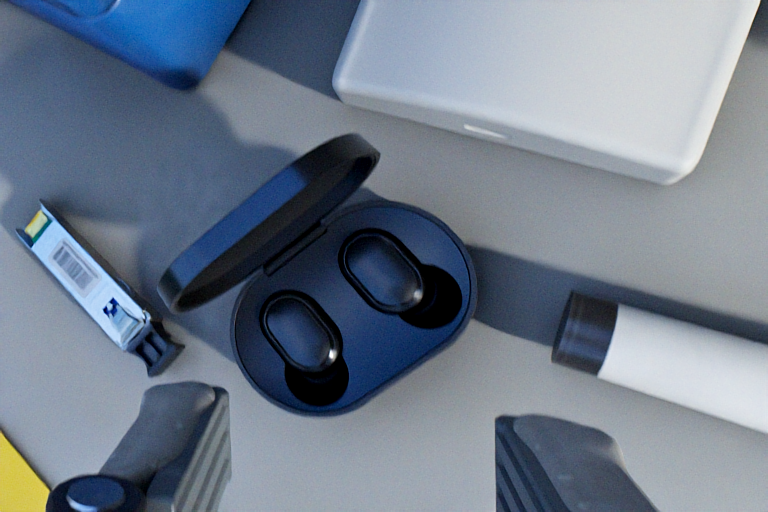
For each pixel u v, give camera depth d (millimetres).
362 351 175
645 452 158
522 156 180
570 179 174
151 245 225
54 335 237
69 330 234
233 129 219
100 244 234
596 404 164
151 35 188
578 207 172
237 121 219
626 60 154
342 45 207
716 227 159
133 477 89
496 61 164
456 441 176
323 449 190
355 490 185
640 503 79
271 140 212
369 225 179
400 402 183
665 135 150
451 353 180
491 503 170
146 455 94
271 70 216
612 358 151
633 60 153
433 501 176
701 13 151
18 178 255
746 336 153
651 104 152
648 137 151
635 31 154
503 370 174
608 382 163
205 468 98
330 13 211
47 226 237
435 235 171
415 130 193
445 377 179
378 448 184
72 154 246
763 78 160
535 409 169
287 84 213
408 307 171
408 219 174
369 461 184
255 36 221
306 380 191
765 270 154
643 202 166
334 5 210
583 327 154
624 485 83
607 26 156
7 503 231
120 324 213
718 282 157
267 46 218
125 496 84
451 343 164
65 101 251
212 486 102
